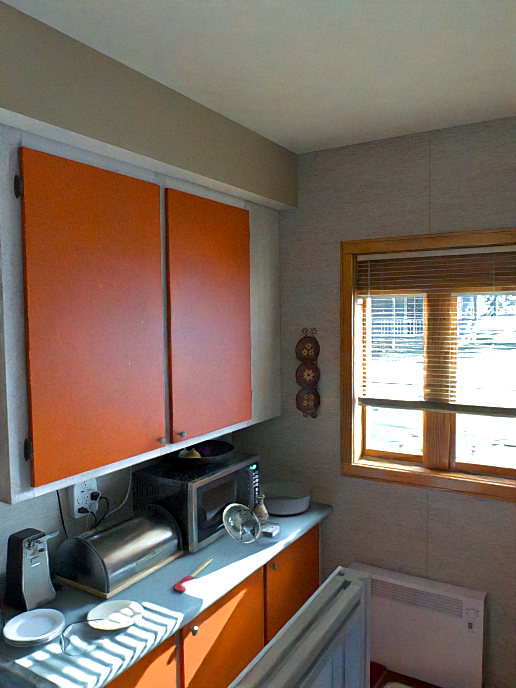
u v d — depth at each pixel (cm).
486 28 148.6
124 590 186.9
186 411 211.3
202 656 185.7
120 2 134.5
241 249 241.6
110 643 156.3
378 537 256.7
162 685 168.2
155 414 196.3
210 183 215.8
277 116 215.4
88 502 208.0
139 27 146.6
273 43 156.5
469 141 225.7
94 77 158.4
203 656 186.2
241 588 206.0
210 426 224.8
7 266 147.3
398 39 154.7
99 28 146.8
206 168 205.2
